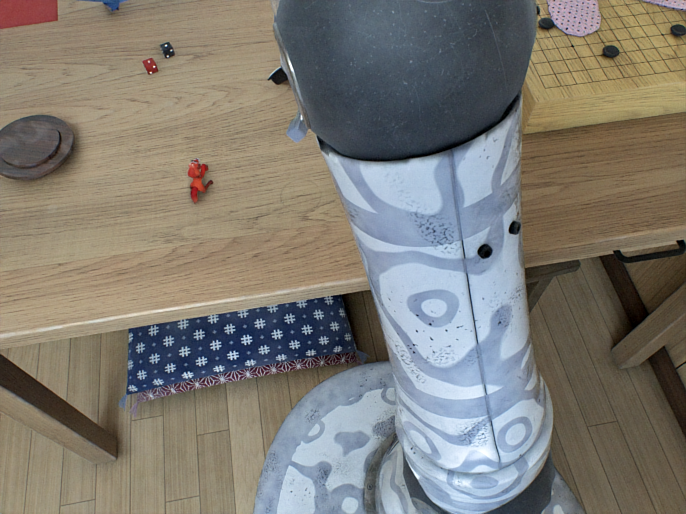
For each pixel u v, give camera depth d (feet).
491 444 1.066
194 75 2.890
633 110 2.692
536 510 1.320
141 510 4.162
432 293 0.840
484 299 0.858
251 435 4.433
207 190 2.527
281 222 2.443
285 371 4.576
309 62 0.637
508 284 0.872
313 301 4.475
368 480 1.955
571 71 2.618
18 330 2.188
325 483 1.965
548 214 2.470
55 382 4.639
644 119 2.751
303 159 2.618
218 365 4.257
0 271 2.317
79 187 2.532
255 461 4.336
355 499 1.935
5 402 3.017
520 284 0.911
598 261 5.232
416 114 0.629
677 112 2.766
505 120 0.701
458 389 0.977
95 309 2.234
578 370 4.709
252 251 2.370
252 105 2.787
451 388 0.978
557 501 1.946
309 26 0.621
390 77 0.606
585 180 2.564
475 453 1.073
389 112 0.630
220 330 4.348
